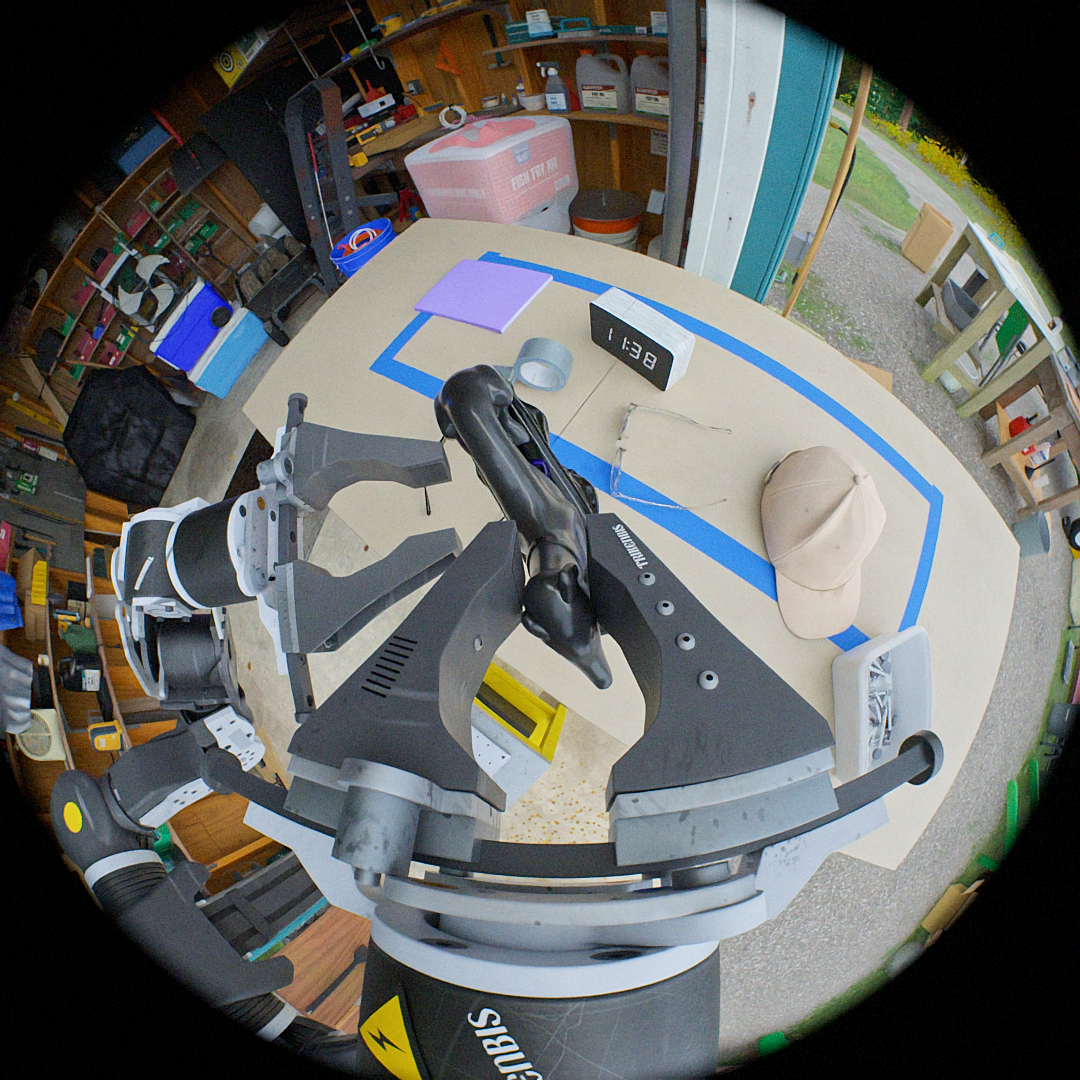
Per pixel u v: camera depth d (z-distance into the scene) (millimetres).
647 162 929
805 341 432
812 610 339
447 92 811
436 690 62
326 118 573
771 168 268
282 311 1906
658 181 1003
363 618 148
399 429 522
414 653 70
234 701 187
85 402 963
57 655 543
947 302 776
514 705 996
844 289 1249
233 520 119
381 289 638
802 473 317
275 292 1507
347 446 148
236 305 1678
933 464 338
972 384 753
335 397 574
